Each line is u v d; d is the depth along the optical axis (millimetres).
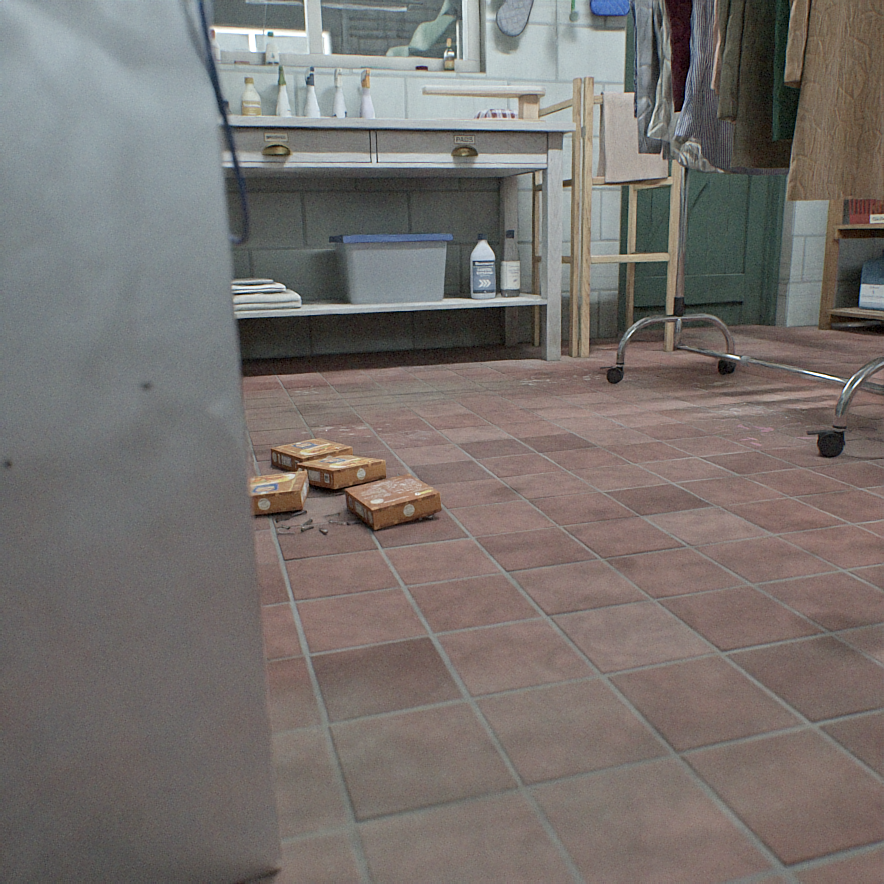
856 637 1007
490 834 688
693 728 829
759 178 4140
